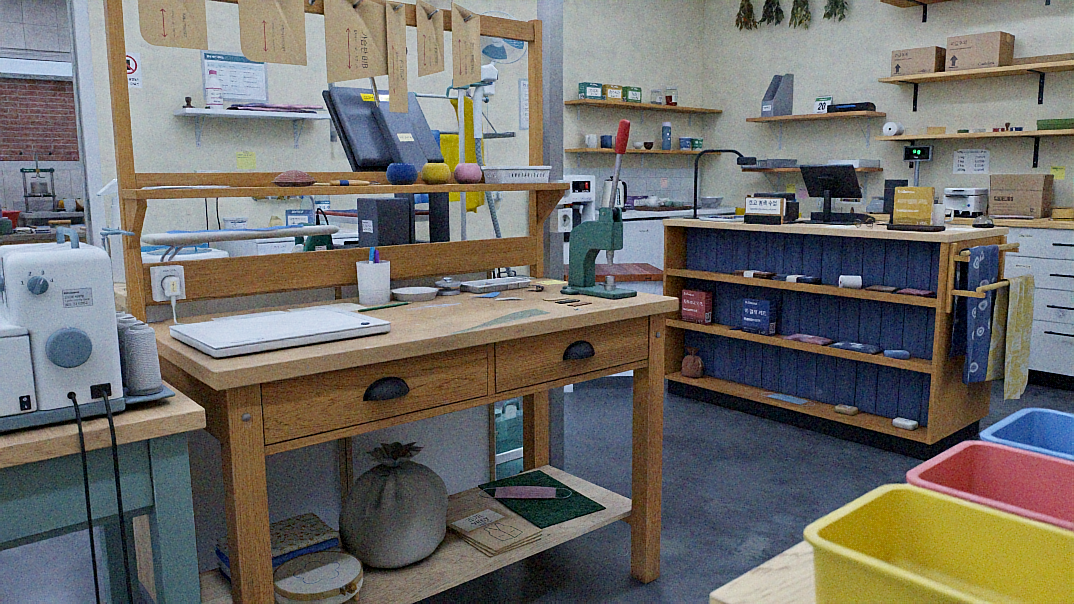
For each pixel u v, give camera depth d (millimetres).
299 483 2117
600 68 5532
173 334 1575
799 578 557
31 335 1186
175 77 3745
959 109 4812
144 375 1311
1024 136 4356
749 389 3785
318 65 4200
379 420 1573
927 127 4792
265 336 1489
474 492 2317
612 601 2090
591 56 5464
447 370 1664
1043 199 4282
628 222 5153
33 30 6506
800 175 5692
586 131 5514
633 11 5679
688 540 2438
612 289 2114
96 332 1239
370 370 1544
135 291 1732
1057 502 616
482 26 2253
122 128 1678
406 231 2293
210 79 3753
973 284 2942
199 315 1856
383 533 1834
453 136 4479
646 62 5826
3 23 6365
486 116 4947
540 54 2395
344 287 2129
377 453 1954
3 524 1169
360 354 1494
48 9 6558
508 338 1725
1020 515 522
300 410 1458
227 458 1397
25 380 1183
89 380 1240
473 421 2479
